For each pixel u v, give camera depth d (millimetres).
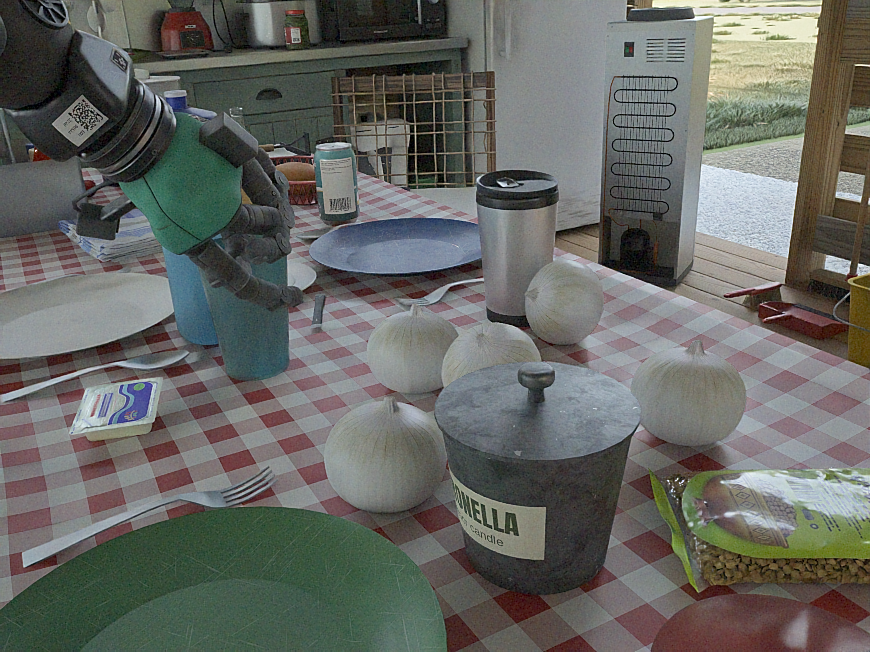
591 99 3567
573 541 459
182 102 767
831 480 533
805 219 2956
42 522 564
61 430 690
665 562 499
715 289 3046
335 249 1112
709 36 2884
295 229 1262
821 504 509
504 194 796
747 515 502
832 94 2808
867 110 6685
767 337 770
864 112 6612
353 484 526
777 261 3313
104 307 961
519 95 3377
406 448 525
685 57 2749
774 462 596
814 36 15101
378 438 526
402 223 1200
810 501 512
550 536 454
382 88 2694
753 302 2874
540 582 472
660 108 2852
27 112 447
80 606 469
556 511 444
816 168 2894
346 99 3183
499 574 480
